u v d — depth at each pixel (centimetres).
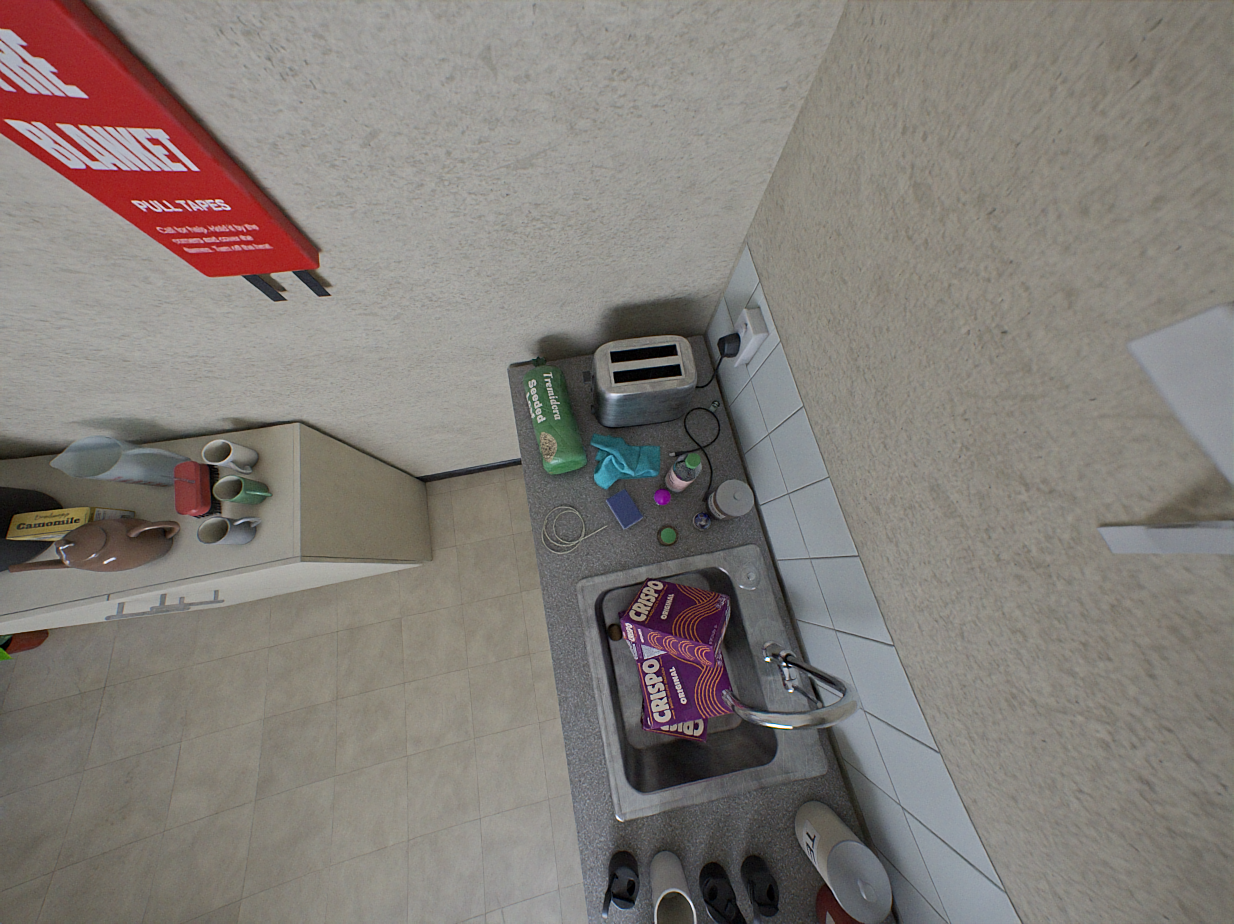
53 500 106.8
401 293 77.2
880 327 52.0
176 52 45.2
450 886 152.4
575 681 87.1
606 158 60.4
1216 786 34.3
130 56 44.5
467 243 69.4
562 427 89.4
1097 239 32.8
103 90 44.7
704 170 65.6
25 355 80.2
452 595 178.5
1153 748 36.5
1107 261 32.5
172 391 94.6
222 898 152.8
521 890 152.1
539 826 156.7
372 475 146.0
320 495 116.4
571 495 98.0
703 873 77.9
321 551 112.3
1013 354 38.5
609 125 56.4
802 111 60.1
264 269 63.8
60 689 169.8
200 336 79.9
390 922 150.3
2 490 101.5
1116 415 33.2
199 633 174.4
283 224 58.8
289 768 161.7
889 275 49.5
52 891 155.0
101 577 103.1
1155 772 37.0
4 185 55.2
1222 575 30.7
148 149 48.9
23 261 63.8
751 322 78.7
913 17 44.0
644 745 99.0
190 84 47.3
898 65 45.7
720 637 74.7
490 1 44.2
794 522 82.2
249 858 155.2
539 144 56.8
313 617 175.9
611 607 107.3
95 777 162.3
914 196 45.2
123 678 170.4
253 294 72.3
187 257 60.7
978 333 40.9
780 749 84.0
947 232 42.4
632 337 107.5
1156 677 34.9
